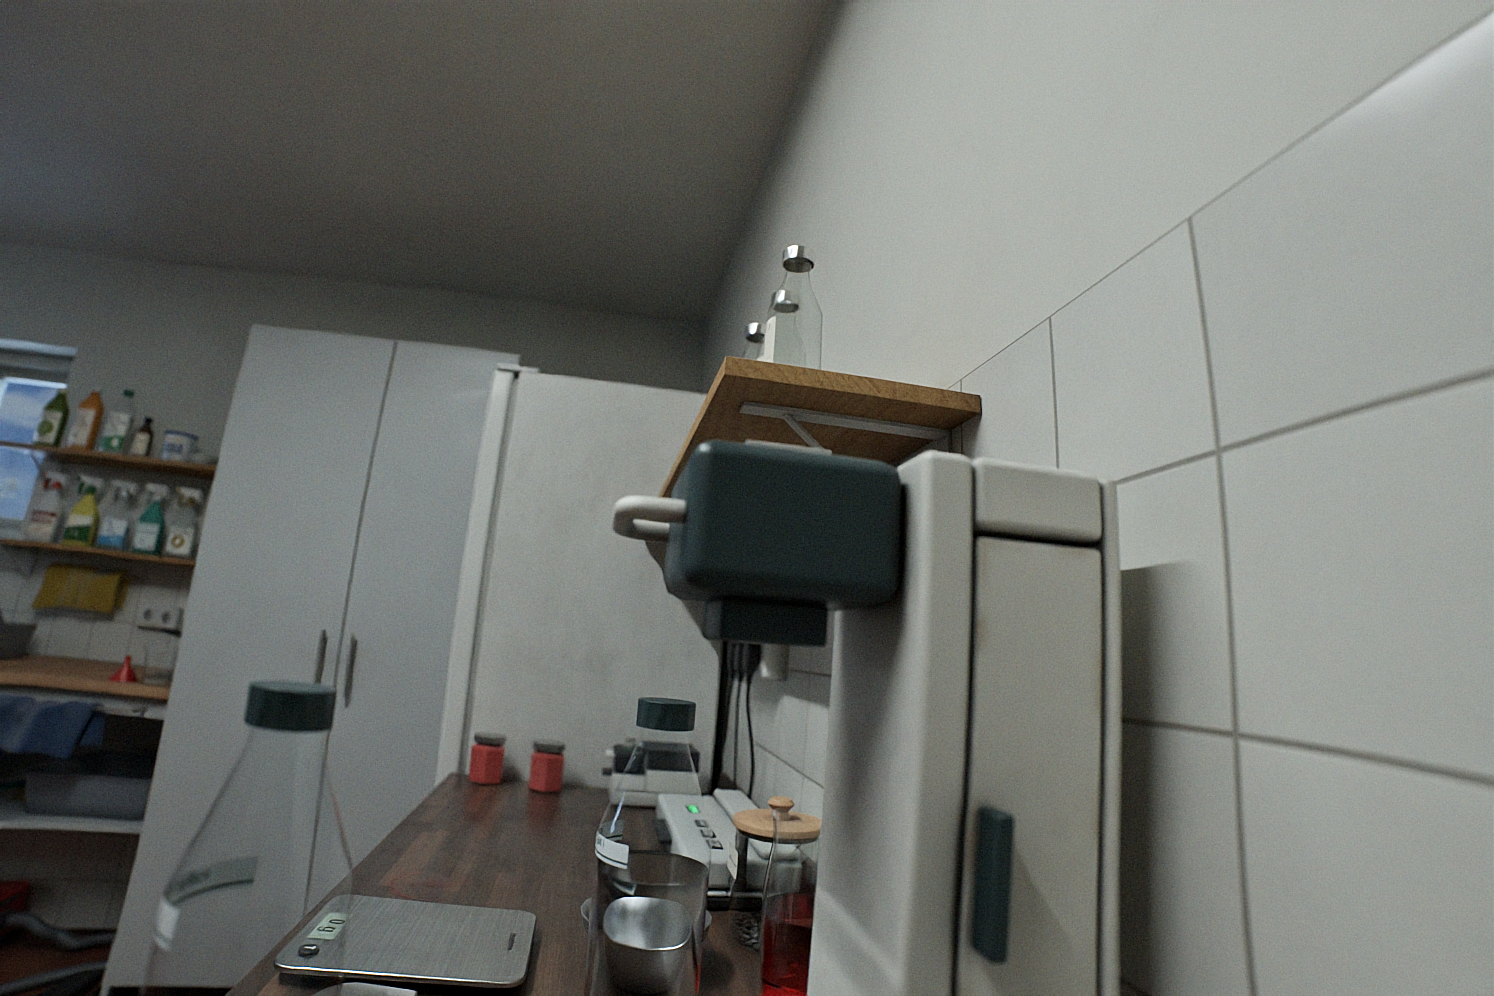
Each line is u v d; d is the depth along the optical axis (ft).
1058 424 1.684
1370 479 0.903
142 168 6.919
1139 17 1.465
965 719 1.123
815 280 4.226
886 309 2.980
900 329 2.800
